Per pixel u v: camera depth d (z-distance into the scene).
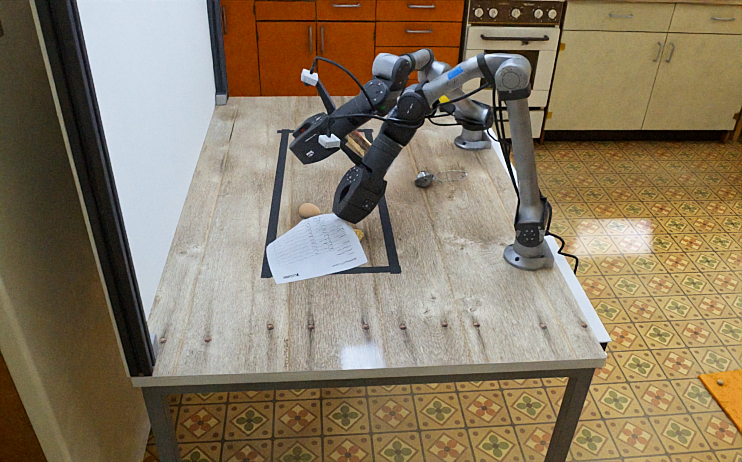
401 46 3.295
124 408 1.558
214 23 2.125
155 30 1.401
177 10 1.632
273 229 1.590
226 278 1.419
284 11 3.127
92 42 0.997
